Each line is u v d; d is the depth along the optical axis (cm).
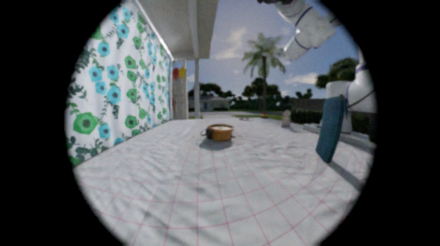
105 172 10.0
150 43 40.9
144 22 26.9
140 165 16.1
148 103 50.9
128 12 14.3
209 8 82.8
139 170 14.4
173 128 55.7
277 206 8.4
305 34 16.4
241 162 20.6
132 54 28.7
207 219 7.6
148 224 5.3
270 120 90.6
